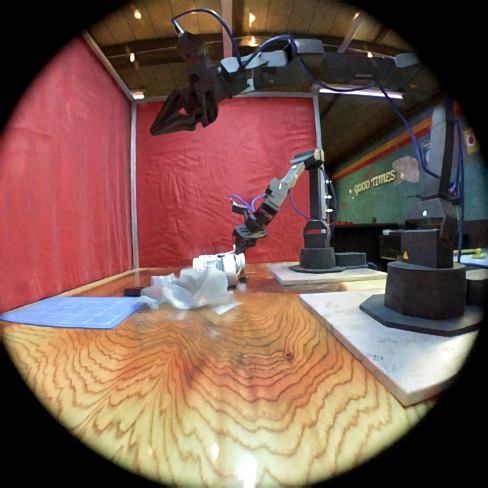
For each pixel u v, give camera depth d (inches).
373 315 13.59
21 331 13.53
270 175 49.03
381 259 128.73
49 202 24.46
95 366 10.28
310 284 26.92
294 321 15.78
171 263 48.18
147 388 8.80
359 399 7.53
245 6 58.37
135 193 47.57
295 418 6.98
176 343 13.05
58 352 11.34
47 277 23.98
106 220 37.43
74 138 28.76
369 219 170.87
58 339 13.01
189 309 19.39
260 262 48.75
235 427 6.74
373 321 13.17
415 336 10.57
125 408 7.51
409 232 14.46
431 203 13.03
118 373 9.81
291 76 13.92
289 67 13.17
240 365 10.56
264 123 48.79
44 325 14.96
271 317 16.78
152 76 89.13
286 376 9.48
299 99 48.85
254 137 48.69
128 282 32.29
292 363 10.49
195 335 14.13
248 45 69.25
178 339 13.59
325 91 98.46
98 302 21.54
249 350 12.00
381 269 128.76
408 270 12.67
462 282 11.24
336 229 144.76
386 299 14.56
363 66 13.14
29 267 21.17
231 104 48.60
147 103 48.26
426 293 11.82
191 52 13.12
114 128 40.25
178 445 5.97
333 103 113.88
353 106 117.55
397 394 7.12
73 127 28.37
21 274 20.09
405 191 129.23
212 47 69.30
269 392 8.47
